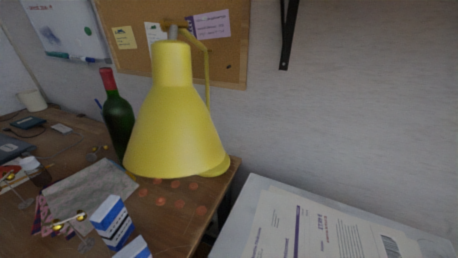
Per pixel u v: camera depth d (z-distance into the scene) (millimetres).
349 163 486
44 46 789
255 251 369
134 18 531
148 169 192
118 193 489
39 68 922
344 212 436
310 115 467
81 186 506
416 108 372
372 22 337
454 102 345
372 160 457
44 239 409
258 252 367
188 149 199
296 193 483
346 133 451
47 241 405
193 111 209
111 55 664
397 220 509
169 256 372
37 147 687
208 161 210
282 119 505
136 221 435
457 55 315
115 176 523
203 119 218
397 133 406
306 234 394
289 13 376
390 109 390
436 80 341
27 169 498
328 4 350
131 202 479
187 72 215
